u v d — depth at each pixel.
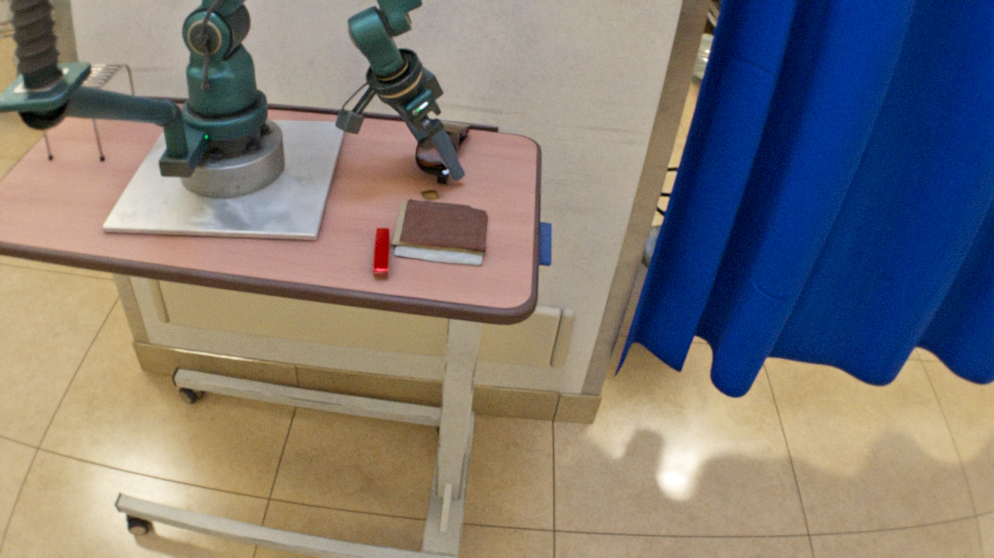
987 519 1.391
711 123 1.192
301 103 1.104
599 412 1.628
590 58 1.034
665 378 1.732
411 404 1.484
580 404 1.550
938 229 1.210
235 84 0.784
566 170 1.168
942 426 1.658
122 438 1.410
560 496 1.440
